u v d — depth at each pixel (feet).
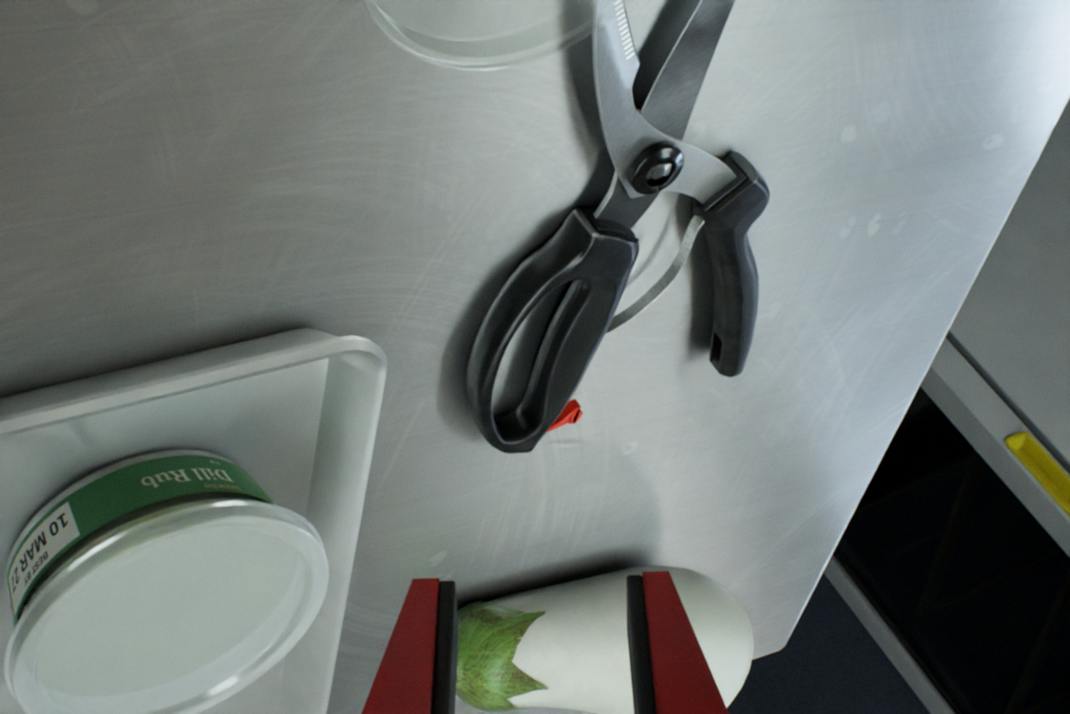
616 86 2.059
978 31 2.400
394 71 1.930
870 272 2.686
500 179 2.133
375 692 0.665
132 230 1.904
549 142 2.131
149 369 2.034
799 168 2.415
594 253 2.219
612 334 2.468
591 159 2.190
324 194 2.006
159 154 1.850
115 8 1.701
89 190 1.838
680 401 2.675
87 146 1.798
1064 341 6.540
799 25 2.209
